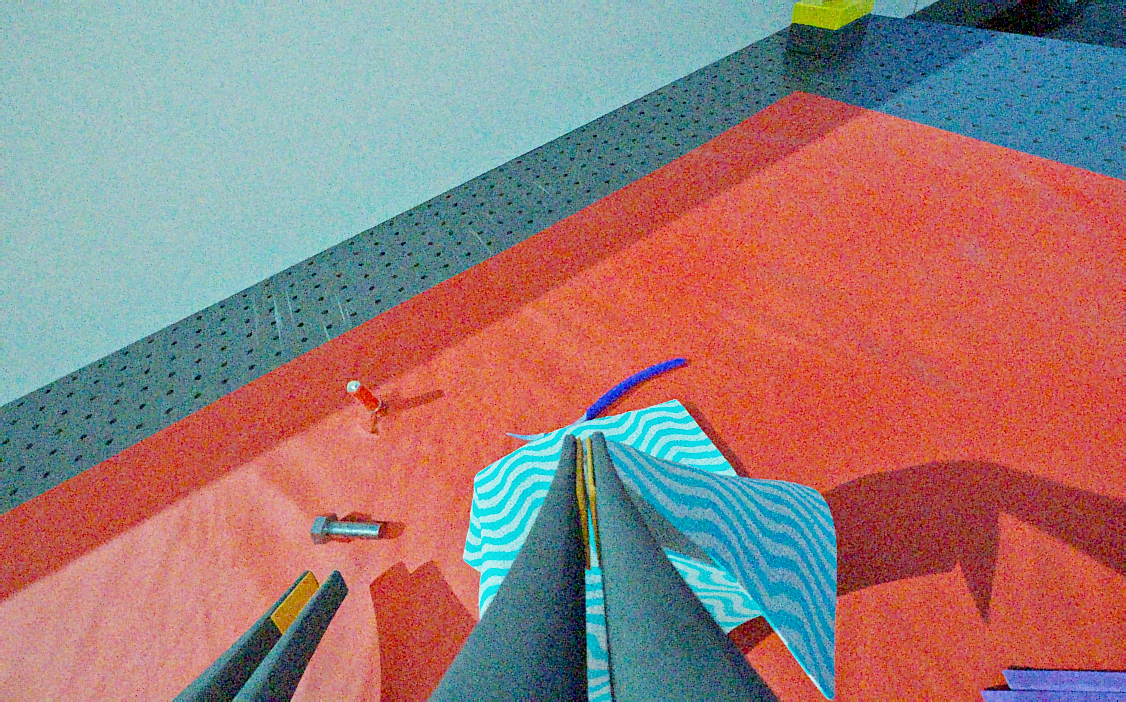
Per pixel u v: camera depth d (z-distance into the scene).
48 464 0.365
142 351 0.441
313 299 0.441
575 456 0.094
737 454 0.260
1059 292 0.287
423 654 0.226
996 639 0.188
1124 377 0.246
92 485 0.340
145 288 0.428
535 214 0.461
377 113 0.439
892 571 0.210
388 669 0.224
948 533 0.215
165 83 0.349
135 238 0.400
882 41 0.559
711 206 0.412
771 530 0.140
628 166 0.486
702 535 0.111
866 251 0.341
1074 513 0.211
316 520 0.266
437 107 0.464
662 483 0.115
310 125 0.416
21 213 0.352
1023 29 1.989
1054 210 0.331
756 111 0.509
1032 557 0.203
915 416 0.254
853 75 0.518
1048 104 0.414
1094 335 0.264
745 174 0.434
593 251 0.404
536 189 0.492
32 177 0.343
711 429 0.273
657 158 0.485
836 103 0.485
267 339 0.415
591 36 0.503
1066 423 0.237
